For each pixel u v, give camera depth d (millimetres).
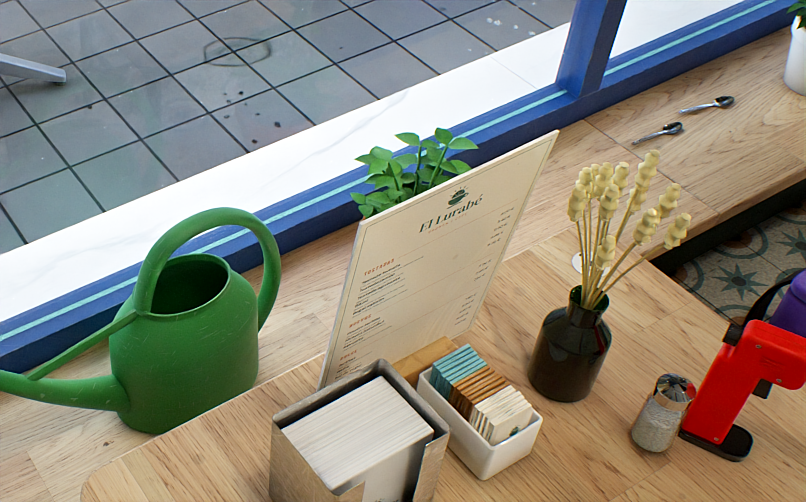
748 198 1607
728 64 1856
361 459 857
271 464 918
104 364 1426
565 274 1145
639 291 1122
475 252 943
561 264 1156
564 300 1118
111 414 1365
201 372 1263
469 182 831
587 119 1762
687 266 2157
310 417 890
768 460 965
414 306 957
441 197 823
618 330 1085
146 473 986
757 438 983
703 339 1071
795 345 866
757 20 1865
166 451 1003
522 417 930
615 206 832
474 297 1024
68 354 1205
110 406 1290
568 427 1001
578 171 1668
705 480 953
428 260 899
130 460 997
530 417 942
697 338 1073
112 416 1363
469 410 950
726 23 1861
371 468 853
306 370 1066
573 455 979
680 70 1835
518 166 859
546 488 955
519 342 1079
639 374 1043
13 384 1170
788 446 975
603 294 940
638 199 897
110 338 1271
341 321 893
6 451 1331
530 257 1166
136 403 1297
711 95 1794
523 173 875
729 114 1754
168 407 1294
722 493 943
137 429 1338
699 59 1845
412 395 895
